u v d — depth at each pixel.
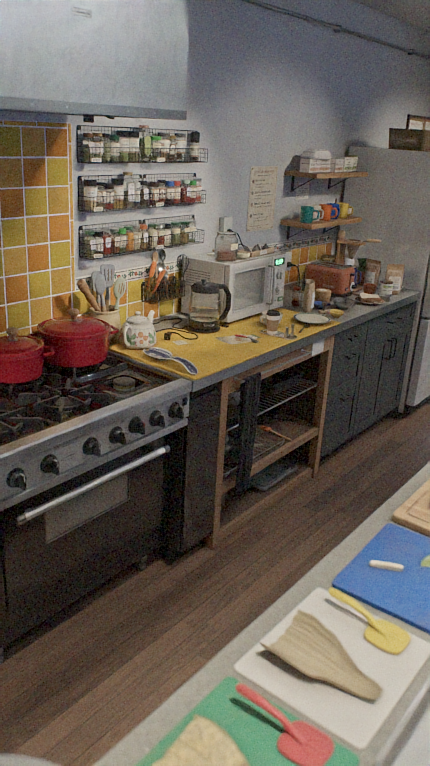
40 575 2.260
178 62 2.121
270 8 3.304
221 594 2.750
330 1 3.762
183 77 2.157
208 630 2.548
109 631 2.513
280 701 1.094
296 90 3.733
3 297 2.549
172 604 2.676
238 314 3.259
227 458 3.157
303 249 4.246
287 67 3.608
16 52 1.668
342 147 4.313
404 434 4.339
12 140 2.396
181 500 2.751
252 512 3.270
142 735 1.018
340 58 4.007
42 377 2.453
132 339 2.758
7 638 2.240
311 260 4.366
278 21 3.439
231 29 3.172
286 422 3.649
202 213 3.373
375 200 4.306
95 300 2.936
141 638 2.488
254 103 3.465
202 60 3.073
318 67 3.846
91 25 1.822
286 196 3.944
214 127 3.267
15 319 2.622
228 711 1.065
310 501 3.486
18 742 2.037
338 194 4.438
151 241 3.022
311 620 1.236
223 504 3.243
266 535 3.171
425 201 4.103
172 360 2.687
